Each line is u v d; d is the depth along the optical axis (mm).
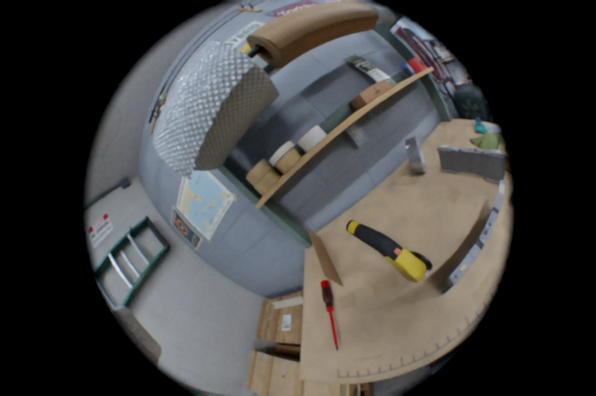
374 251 313
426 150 327
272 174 411
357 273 304
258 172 390
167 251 663
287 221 549
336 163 515
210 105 134
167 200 667
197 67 69
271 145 493
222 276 1031
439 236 159
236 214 668
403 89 275
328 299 278
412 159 283
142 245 426
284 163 378
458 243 98
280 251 782
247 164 537
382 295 197
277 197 606
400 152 449
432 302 84
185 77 72
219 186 590
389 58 184
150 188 623
